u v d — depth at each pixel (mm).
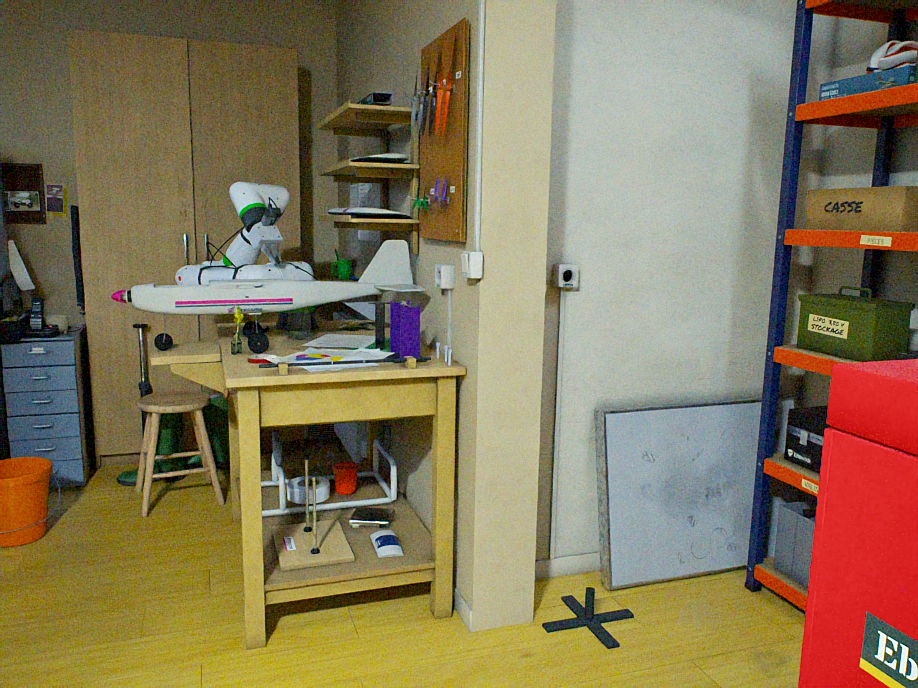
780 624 2310
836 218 2179
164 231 3512
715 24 2442
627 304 2511
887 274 2439
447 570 2289
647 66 2389
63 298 3759
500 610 2257
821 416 2304
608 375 2533
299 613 2328
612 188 2421
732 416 2646
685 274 2565
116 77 3345
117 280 3485
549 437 2499
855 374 488
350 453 3443
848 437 495
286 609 2350
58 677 1987
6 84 3531
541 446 2495
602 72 2343
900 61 2054
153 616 2296
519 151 2034
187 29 3738
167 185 3483
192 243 3559
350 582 2215
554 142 2330
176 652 2109
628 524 2509
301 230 4079
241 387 1998
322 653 2116
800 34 2217
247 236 2924
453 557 2383
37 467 2913
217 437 3609
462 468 2264
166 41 3383
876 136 2458
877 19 2314
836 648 512
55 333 3235
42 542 2797
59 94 3607
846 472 498
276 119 3594
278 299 2410
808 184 2668
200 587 2480
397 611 2349
